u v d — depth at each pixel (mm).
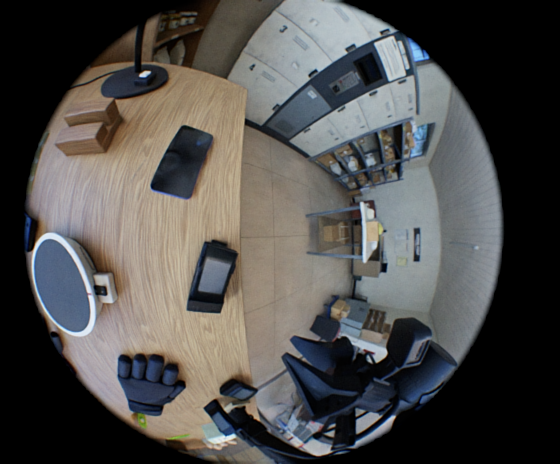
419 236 1756
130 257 115
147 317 113
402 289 1987
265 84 635
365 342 1428
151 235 138
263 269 1204
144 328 105
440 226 1205
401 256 2181
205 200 192
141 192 129
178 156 156
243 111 246
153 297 127
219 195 207
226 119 217
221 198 210
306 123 1090
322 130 1163
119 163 100
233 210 222
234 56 472
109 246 94
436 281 1131
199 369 136
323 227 1572
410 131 646
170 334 128
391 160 1375
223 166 213
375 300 2637
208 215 194
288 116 1013
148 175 134
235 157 229
